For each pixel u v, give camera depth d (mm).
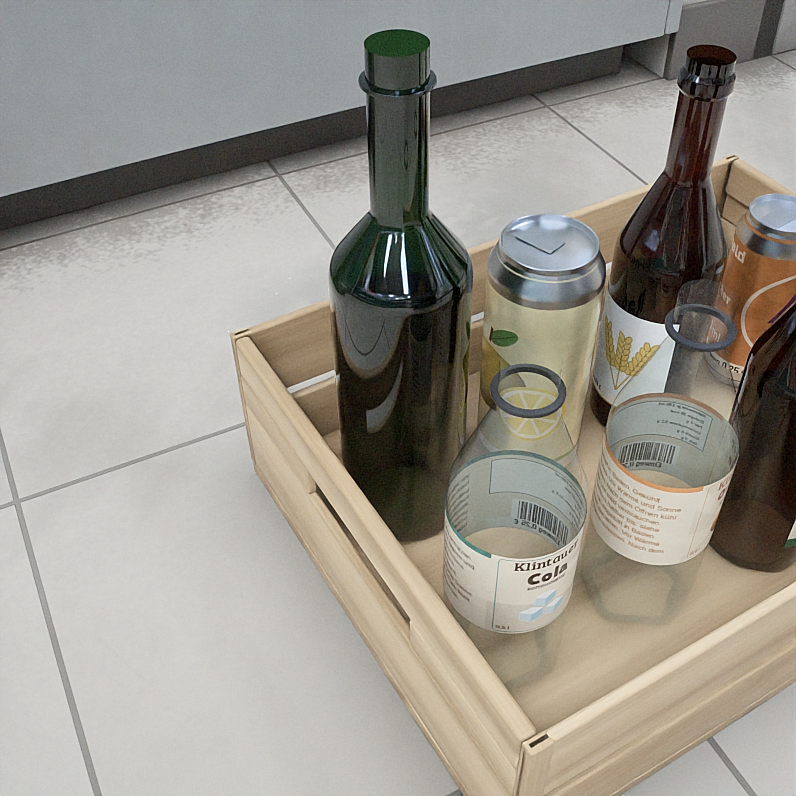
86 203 883
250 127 853
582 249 527
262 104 844
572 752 405
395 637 491
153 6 748
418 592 436
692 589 564
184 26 769
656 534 482
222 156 915
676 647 537
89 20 733
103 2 729
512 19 902
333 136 956
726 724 508
